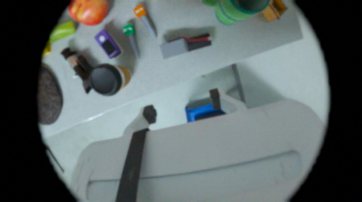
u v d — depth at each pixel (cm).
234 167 7.0
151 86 34.5
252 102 109.0
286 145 6.7
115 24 30.0
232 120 9.1
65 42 30.0
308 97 50.0
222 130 8.7
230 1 20.9
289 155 6.5
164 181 7.5
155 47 32.0
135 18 29.9
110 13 29.2
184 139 9.1
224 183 6.6
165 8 29.7
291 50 51.0
